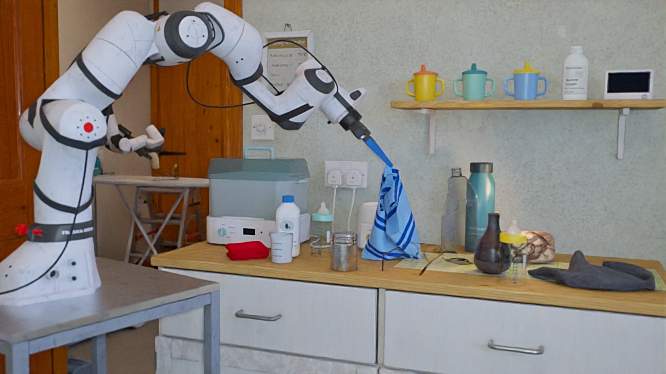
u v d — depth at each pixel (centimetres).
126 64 135.5
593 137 185.9
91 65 131.6
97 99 135.8
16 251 127.8
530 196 193.3
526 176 193.2
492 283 150.7
